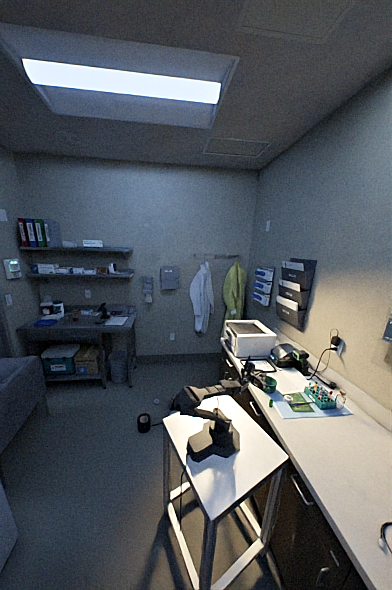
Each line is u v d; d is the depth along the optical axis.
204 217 2.452
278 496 0.982
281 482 0.954
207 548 0.742
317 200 1.485
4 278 1.942
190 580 0.971
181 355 2.974
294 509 0.902
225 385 0.919
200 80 1.184
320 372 1.440
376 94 1.071
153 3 0.770
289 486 0.938
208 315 2.747
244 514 1.215
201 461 0.884
